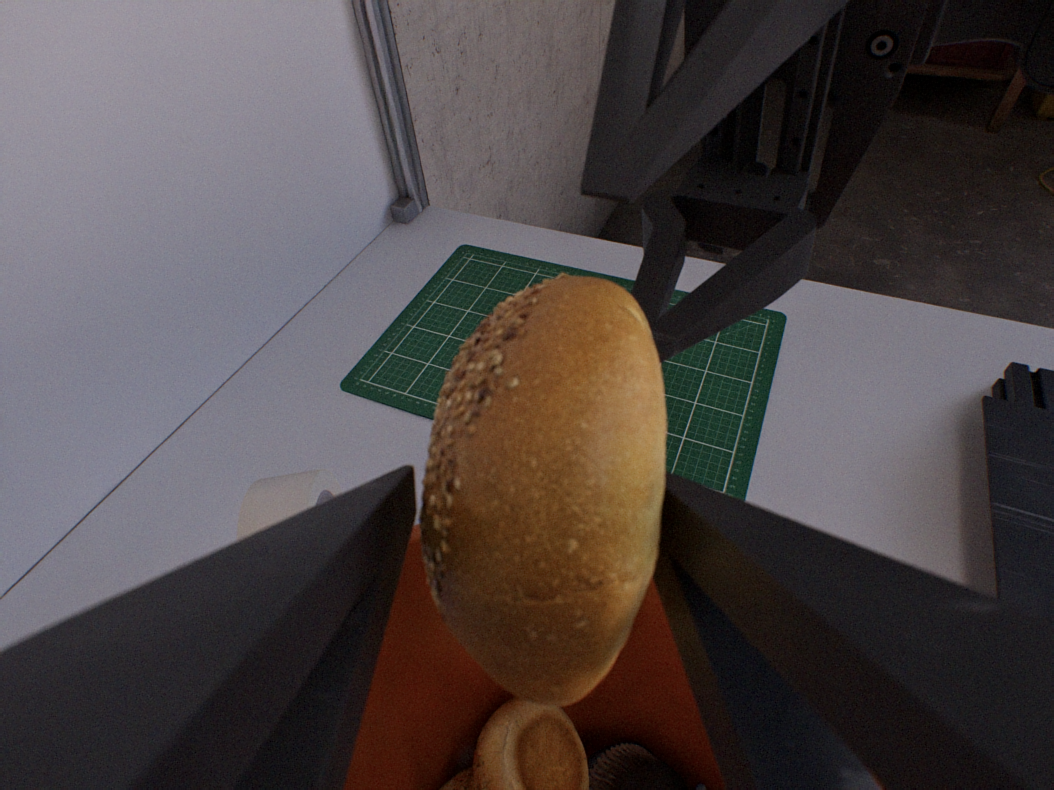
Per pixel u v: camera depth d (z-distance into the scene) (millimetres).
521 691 87
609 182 109
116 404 575
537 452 75
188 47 548
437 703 316
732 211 188
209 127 588
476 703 341
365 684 79
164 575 58
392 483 90
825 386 642
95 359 545
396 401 653
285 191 698
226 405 666
